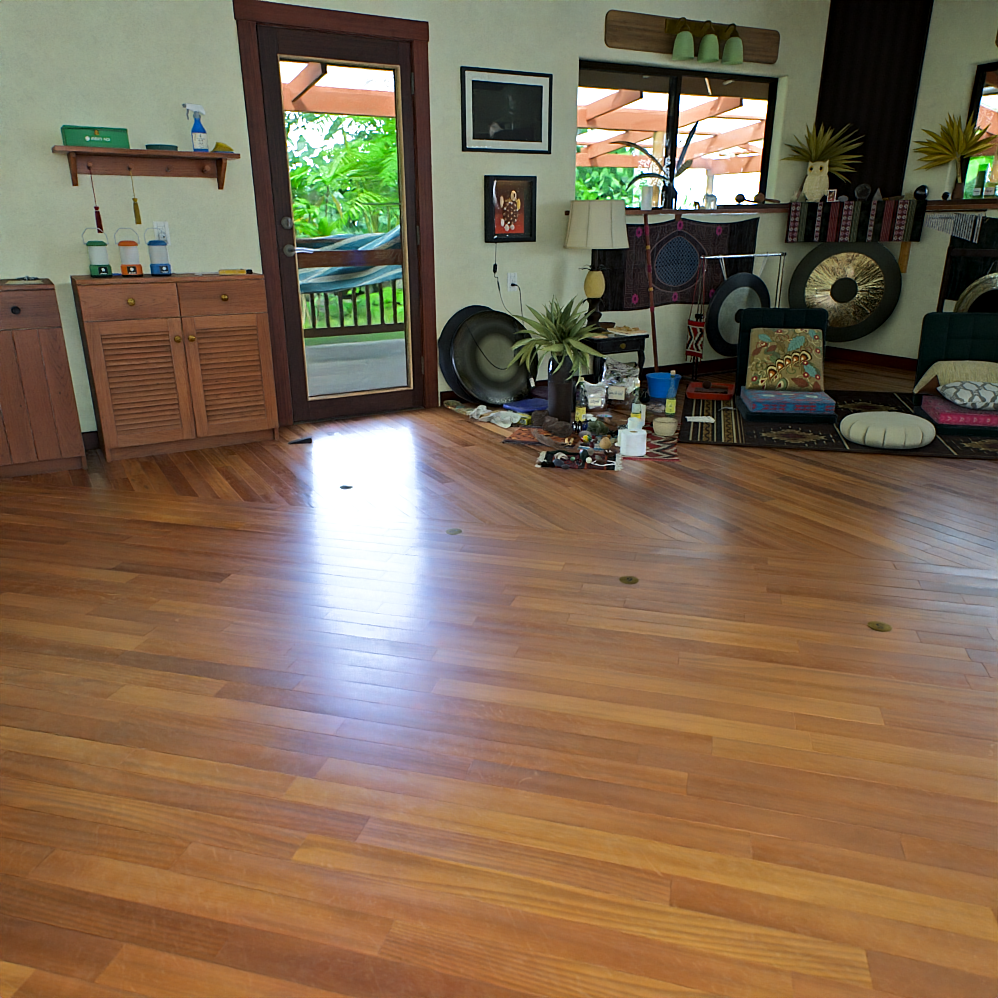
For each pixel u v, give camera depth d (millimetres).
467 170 4865
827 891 1470
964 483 3657
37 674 2176
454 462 4014
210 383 4150
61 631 2399
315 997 1278
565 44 4952
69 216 3948
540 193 5145
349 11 4307
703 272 5619
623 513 3313
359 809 1670
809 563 2832
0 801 1711
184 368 4066
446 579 2718
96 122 3899
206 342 4097
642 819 1639
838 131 6077
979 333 4702
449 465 3965
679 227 5740
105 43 3834
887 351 6399
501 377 5136
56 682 2138
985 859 1547
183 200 4166
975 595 2595
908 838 1595
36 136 3803
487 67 4753
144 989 1297
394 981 1302
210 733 1920
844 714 1981
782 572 2761
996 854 1559
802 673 2156
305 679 2137
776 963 1332
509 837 1593
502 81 4804
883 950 1358
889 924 1406
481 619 2447
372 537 3078
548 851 1558
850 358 6671
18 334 3624
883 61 5880
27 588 2677
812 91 6004
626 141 5374
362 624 2422
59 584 2704
